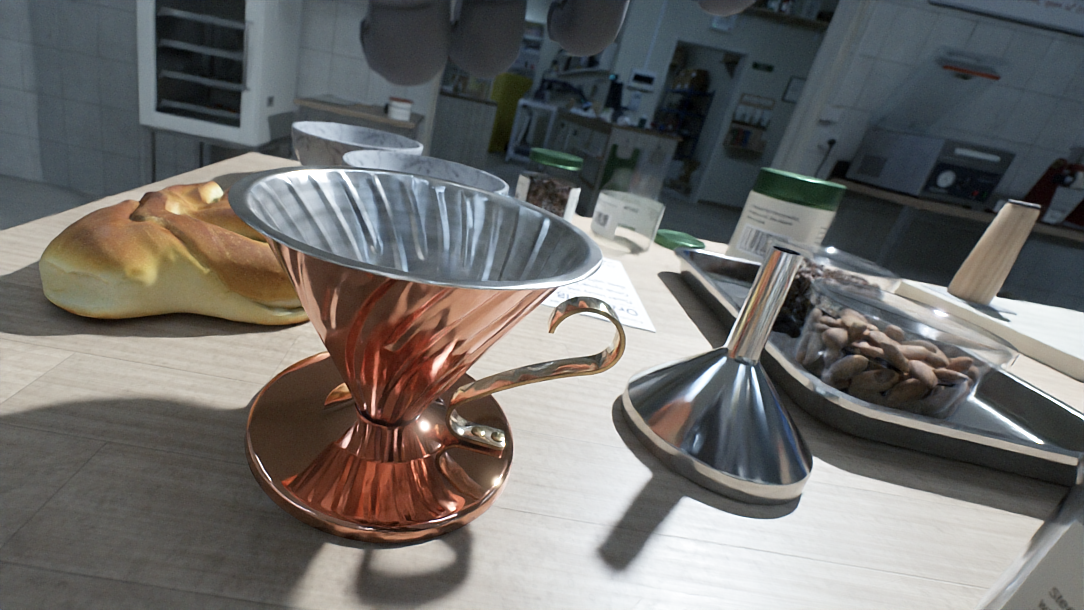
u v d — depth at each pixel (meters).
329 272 0.118
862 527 0.189
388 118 2.047
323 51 2.485
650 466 0.199
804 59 6.424
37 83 2.569
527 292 0.125
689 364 0.219
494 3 0.080
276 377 0.199
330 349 0.154
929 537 0.191
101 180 2.737
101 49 2.504
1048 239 2.157
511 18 0.082
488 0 0.079
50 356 0.192
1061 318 0.528
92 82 2.560
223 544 0.134
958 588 0.170
